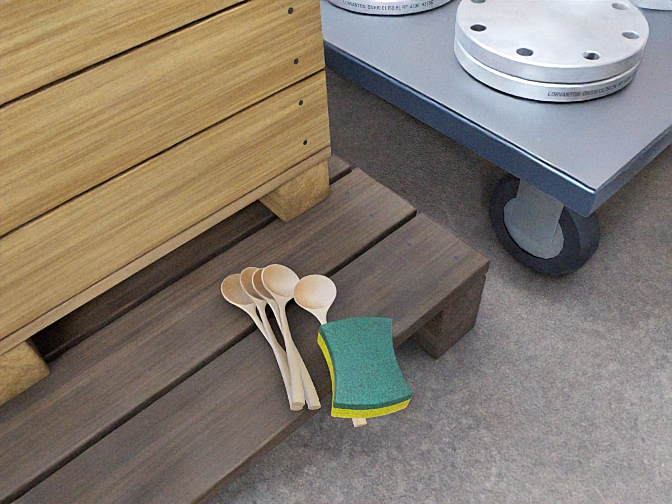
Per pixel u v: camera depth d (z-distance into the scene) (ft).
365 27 2.601
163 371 1.810
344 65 2.522
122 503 1.543
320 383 1.756
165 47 1.456
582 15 2.277
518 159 2.027
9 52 1.213
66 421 1.711
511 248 2.520
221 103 1.676
